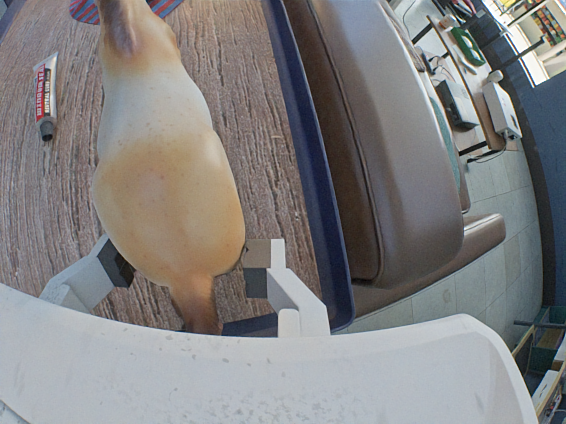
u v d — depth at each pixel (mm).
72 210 156
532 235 1742
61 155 158
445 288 1216
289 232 205
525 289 1578
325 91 273
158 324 164
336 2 274
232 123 207
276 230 203
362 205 251
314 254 208
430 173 257
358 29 272
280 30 236
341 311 199
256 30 233
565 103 1259
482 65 1110
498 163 1641
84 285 74
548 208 1720
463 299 1255
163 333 51
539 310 1700
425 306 1154
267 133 214
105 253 82
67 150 161
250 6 238
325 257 211
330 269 209
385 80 264
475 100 967
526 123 1842
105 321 50
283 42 234
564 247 1503
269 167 210
